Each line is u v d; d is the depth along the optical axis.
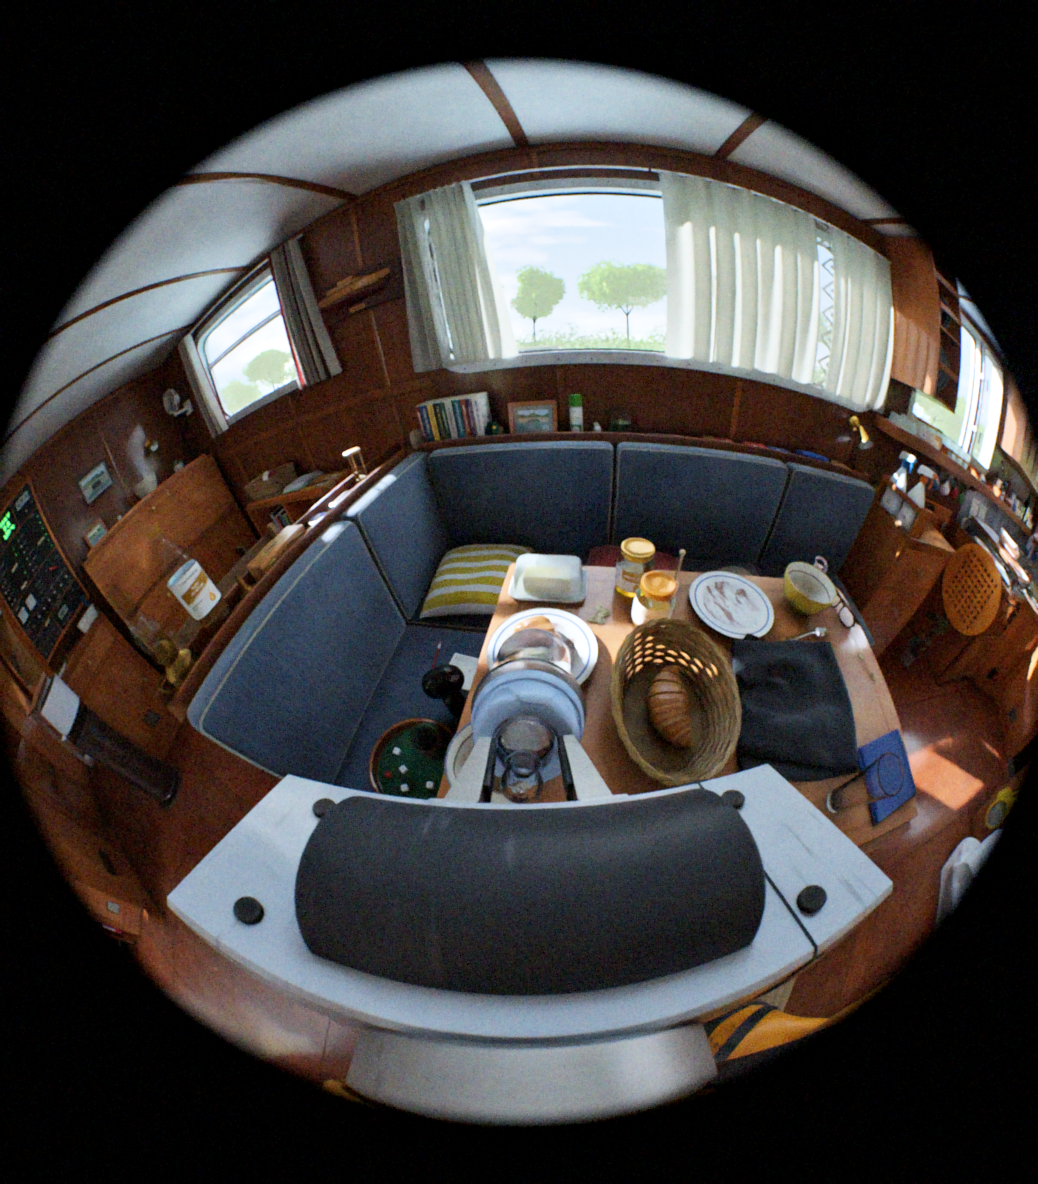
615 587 0.661
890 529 0.657
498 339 0.847
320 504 0.806
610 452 0.901
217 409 1.080
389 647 0.921
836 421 0.716
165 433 1.086
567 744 0.118
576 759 0.107
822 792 0.281
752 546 0.994
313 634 0.616
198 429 1.212
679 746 0.374
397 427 1.163
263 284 0.661
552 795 0.382
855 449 0.746
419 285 0.699
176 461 1.175
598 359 0.863
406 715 0.793
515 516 1.134
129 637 0.997
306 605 0.595
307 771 0.560
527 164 0.353
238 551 1.429
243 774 1.009
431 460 1.028
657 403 0.928
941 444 0.416
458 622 1.026
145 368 0.673
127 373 0.531
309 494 1.157
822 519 0.822
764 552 1.003
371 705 0.819
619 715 0.378
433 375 0.993
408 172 0.356
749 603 0.571
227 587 0.583
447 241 0.570
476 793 0.088
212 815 0.816
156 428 0.998
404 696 0.837
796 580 0.562
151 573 0.996
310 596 0.606
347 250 0.603
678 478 0.898
